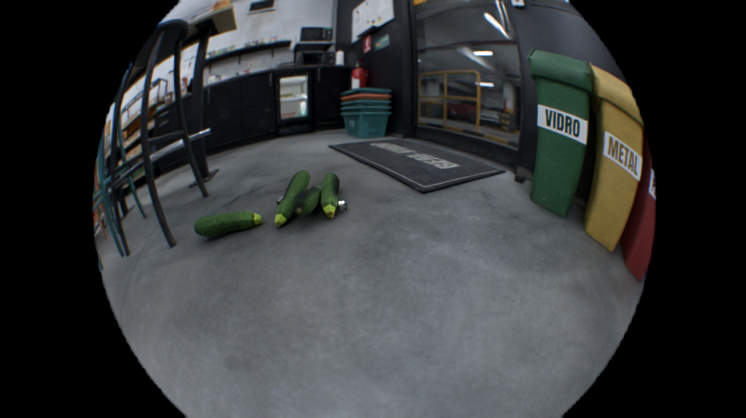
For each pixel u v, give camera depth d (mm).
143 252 217
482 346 162
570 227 359
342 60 2030
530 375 93
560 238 324
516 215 440
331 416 94
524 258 290
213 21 320
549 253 287
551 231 357
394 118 1591
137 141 896
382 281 278
